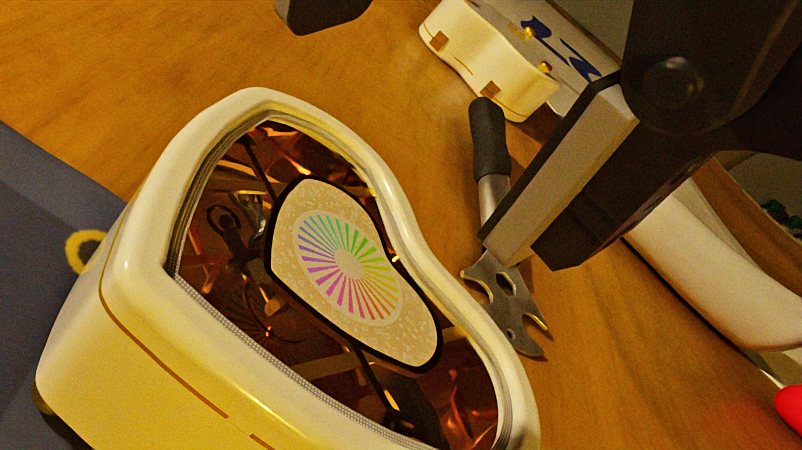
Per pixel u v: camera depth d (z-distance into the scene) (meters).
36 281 0.187
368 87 0.455
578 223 0.082
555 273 0.411
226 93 0.333
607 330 0.396
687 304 0.533
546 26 1.251
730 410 0.417
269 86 0.367
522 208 0.084
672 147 0.065
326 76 0.426
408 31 0.623
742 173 3.107
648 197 0.070
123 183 0.240
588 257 0.082
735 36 0.052
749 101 0.055
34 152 0.223
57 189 0.216
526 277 0.381
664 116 0.060
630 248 0.547
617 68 1.509
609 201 0.076
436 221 0.366
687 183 0.963
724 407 0.415
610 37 3.025
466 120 0.528
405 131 0.436
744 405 0.436
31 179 0.213
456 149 0.467
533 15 1.252
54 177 0.219
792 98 0.055
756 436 0.407
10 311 0.176
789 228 2.907
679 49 0.057
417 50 0.593
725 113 0.055
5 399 0.157
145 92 0.291
